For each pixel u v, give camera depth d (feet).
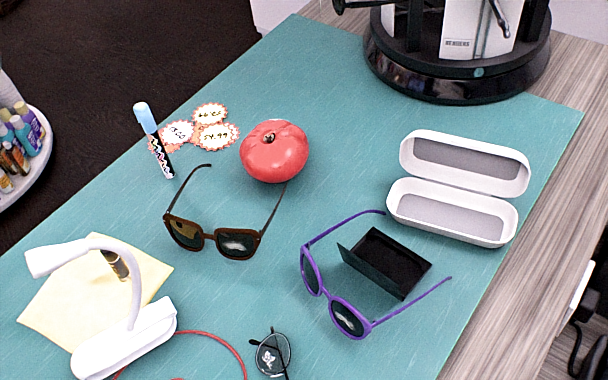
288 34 3.364
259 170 2.409
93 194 2.633
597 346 2.237
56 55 9.698
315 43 3.279
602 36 3.529
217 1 10.415
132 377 2.018
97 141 8.126
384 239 2.291
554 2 3.571
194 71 9.041
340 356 2.001
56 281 2.321
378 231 2.320
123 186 2.650
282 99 2.969
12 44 10.057
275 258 2.304
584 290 2.341
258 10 5.443
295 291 2.193
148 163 2.738
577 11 3.519
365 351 2.005
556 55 3.052
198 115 2.931
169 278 2.285
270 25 5.485
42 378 2.045
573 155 2.566
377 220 2.386
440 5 3.037
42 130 7.806
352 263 2.192
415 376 1.930
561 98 2.823
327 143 2.721
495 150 2.170
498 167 2.284
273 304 2.163
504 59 2.682
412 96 2.871
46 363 2.083
